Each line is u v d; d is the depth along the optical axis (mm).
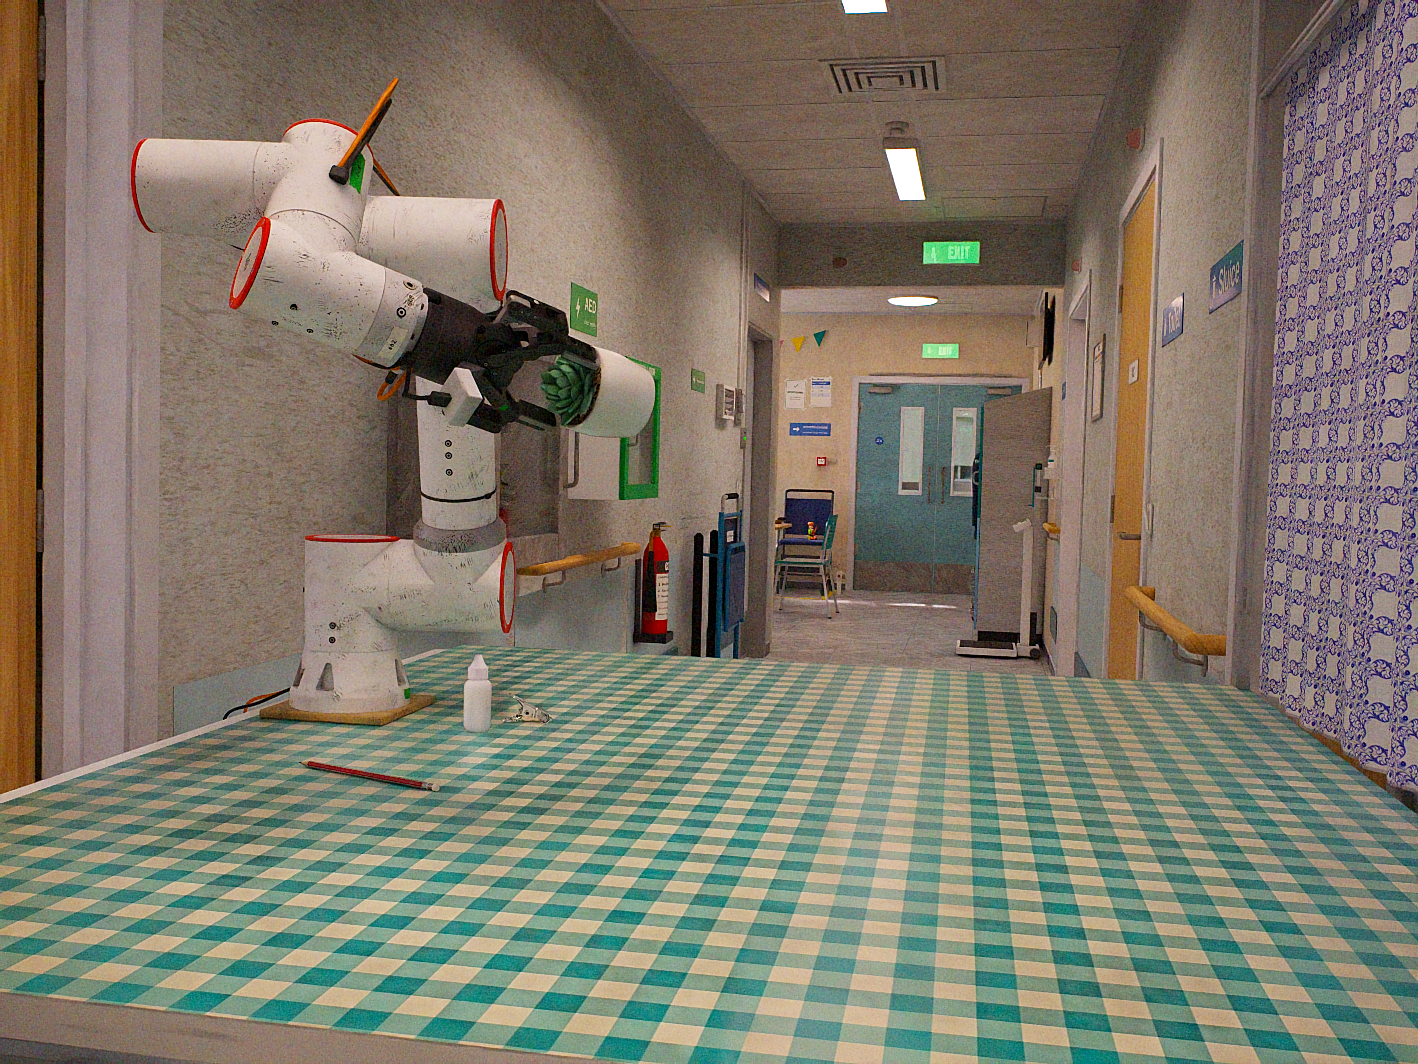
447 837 1129
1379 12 1536
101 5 2069
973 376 13008
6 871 1008
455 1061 731
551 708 1735
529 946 880
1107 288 5277
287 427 2573
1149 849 1147
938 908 978
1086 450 6048
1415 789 1382
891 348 13182
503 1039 737
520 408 1227
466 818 1191
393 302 1096
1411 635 1388
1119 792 1352
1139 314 4165
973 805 1284
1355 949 914
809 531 12837
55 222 2100
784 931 921
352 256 1094
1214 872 1085
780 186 7415
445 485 1587
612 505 4873
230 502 2386
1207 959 888
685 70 5288
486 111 3529
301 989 799
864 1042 745
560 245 4178
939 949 894
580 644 4529
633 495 4315
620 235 4855
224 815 1180
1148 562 3722
